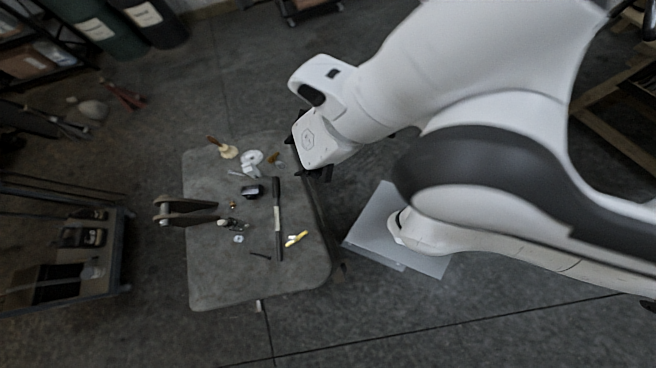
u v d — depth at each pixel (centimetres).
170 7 265.8
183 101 243.6
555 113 14.2
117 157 224.4
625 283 29.5
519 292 126.4
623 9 80.0
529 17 10.7
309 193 91.5
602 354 110.8
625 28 183.0
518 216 12.6
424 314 129.4
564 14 10.3
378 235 76.5
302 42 252.2
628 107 160.1
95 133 245.6
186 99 244.2
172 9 269.0
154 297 159.4
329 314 137.2
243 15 296.4
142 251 176.1
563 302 121.4
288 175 90.0
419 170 13.9
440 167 12.8
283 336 136.4
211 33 291.0
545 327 118.4
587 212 11.6
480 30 11.8
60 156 239.2
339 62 22.7
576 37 11.6
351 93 19.6
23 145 255.8
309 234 78.7
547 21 10.7
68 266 148.6
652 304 26.2
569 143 156.4
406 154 15.1
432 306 130.3
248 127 212.2
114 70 292.4
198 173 98.0
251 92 231.7
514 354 116.0
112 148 231.1
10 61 270.0
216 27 295.1
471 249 39.1
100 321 158.6
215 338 142.1
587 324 116.2
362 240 76.7
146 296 160.6
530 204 11.6
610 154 148.9
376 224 78.1
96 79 290.5
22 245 198.0
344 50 235.0
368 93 18.5
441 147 12.9
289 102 216.9
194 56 275.7
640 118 155.5
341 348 129.1
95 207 202.3
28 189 226.3
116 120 248.9
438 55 13.5
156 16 253.6
